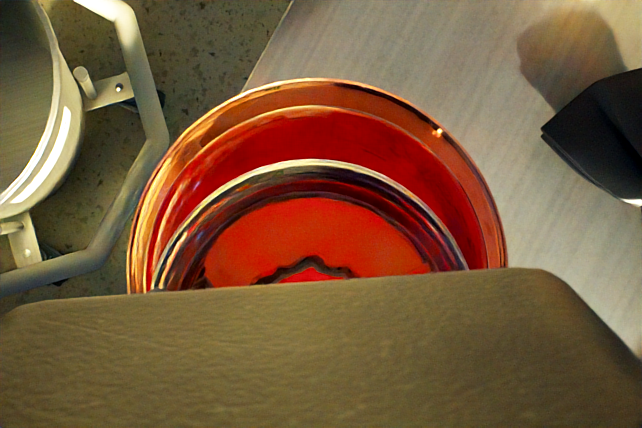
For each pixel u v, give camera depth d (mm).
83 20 1365
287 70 450
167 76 1360
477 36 451
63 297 1340
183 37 1363
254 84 450
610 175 429
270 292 54
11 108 1264
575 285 444
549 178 447
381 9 452
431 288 53
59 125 1058
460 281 54
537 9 452
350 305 51
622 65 450
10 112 1263
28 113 1263
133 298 55
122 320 51
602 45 451
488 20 451
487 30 451
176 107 1357
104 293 1341
